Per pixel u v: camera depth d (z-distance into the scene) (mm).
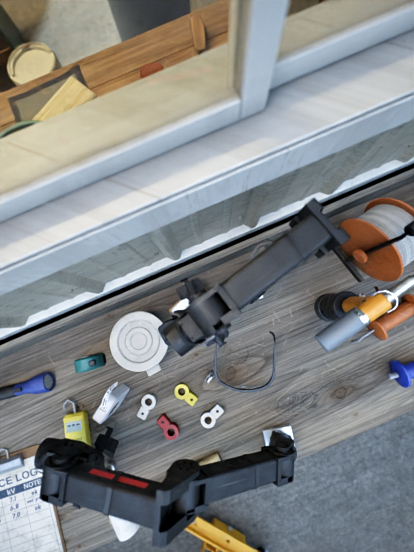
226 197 474
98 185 401
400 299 828
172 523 507
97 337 860
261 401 809
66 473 523
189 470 535
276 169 448
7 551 784
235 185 442
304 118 398
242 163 395
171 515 527
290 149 403
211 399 817
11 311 662
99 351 854
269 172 448
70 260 457
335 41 368
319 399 801
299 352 822
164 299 866
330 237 436
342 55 398
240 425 803
